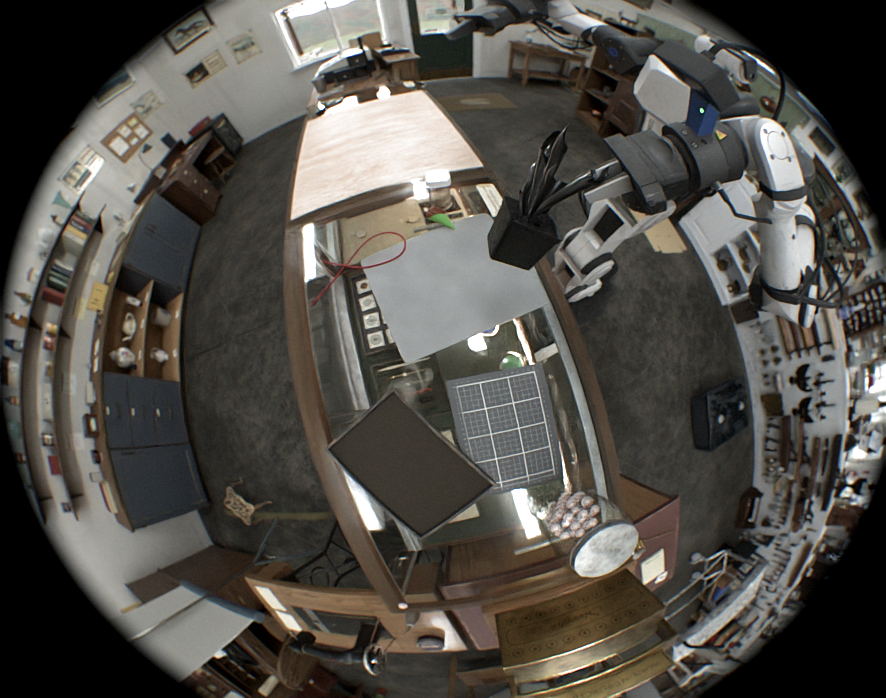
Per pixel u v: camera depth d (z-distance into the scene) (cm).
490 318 47.0
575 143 174.9
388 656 90.6
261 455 131.8
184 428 124.3
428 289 48.5
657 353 134.4
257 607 70.5
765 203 9.4
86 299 53.0
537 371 45.0
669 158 14.0
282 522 122.2
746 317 117.1
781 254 11.3
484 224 51.1
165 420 107.6
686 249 148.5
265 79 122.7
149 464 78.6
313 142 63.2
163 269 122.5
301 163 60.4
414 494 41.1
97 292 57.0
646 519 52.3
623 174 18.8
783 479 65.9
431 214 49.1
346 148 60.3
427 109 64.0
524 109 190.5
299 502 125.4
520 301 47.4
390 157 57.7
